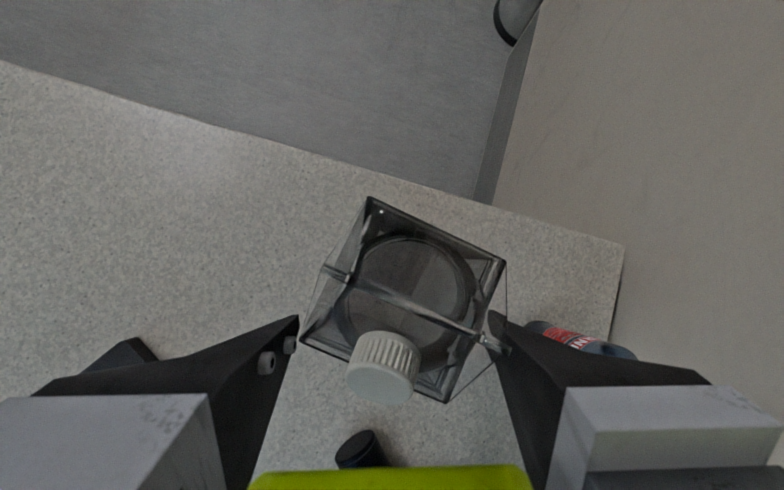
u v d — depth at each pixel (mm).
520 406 95
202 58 1144
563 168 591
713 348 264
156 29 1132
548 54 830
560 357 88
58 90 292
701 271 291
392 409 308
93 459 52
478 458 315
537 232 338
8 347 274
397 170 1201
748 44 306
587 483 63
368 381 106
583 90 597
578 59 653
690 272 301
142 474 50
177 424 59
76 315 282
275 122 1159
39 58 1080
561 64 730
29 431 57
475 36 1275
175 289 293
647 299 339
